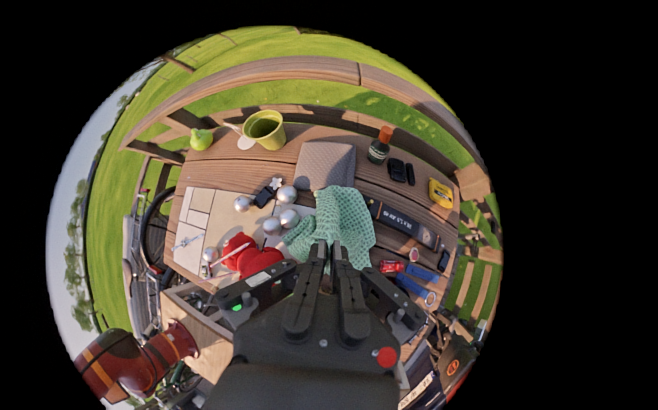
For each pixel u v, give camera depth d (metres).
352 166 0.285
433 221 0.235
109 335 0.179
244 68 0.149
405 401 0.517
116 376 0.121
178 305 0.536
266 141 0.296
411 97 0.065
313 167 0.301
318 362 0.052
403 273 0.277
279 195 0.319
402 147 0.297
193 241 0.460
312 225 0.302
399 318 0.064
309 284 0.085
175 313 0.541
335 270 0.110
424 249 0.252
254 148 0.369
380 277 0.091
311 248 0.140
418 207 0.249
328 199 0.215
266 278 0.100
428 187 0.228
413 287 0.263
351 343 0.054
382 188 0.278
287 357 0.056
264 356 0.057
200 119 0.436
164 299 0.561
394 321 0.067
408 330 0.059
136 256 0.902
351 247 0.216
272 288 0.120
